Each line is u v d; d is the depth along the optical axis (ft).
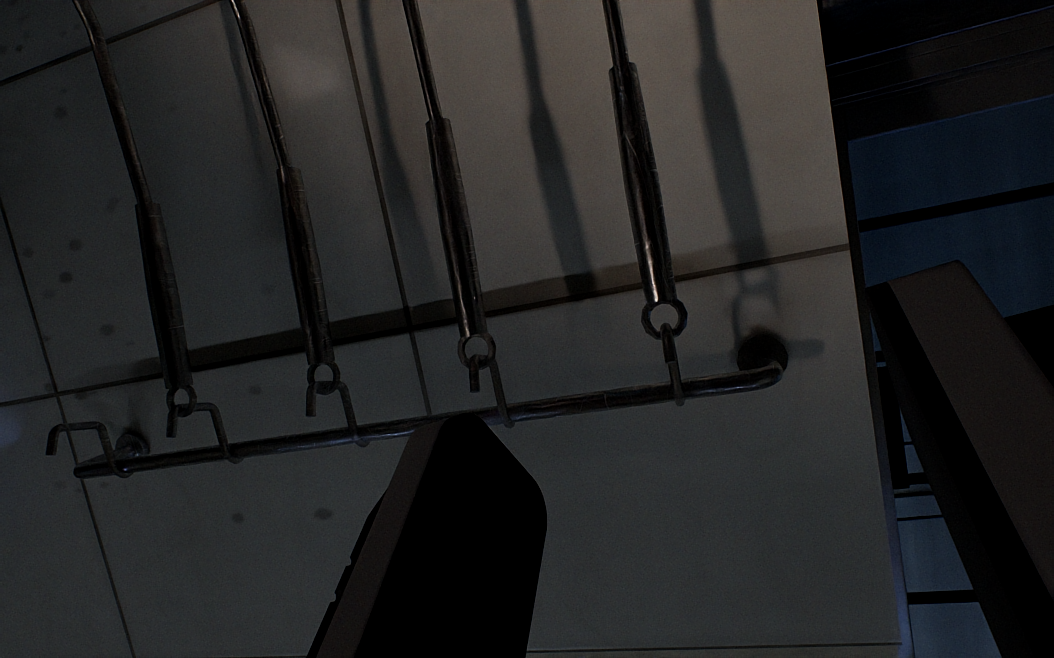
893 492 1.497
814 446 1.012
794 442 1.019
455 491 0.205
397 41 1.077
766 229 0.977
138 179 1.002
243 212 1.211
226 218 1.223
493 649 0.197
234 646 1.403
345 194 1.150
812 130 0.937
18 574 1.546
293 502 1.296
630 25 0.978
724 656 1.145
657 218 0.781
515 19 1.021
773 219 0.972
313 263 0.953
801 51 0.924
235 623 1.391
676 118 0.983
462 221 0.858
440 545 0.191
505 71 1.039
